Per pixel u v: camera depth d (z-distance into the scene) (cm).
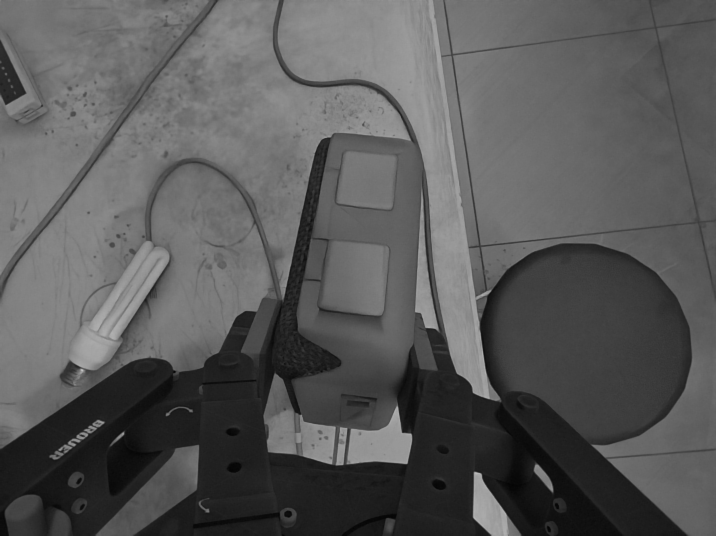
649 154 135.8
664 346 69.7
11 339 50.5
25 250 51.5
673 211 132.9
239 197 50.8
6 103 51.6
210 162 51.1
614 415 68.9
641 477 123.6
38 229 51.4
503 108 141.3
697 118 136.2
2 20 56.4
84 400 10.1
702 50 139.1
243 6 54.2
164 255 47.3
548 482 125.1
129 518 46.8
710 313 128.2
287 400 47.2
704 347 127.1
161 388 11.0
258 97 52.3
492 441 11.5
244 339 14.0
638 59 140.2
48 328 50.3
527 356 71.0
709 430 123.9
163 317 49.5
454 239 48.3
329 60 52.3
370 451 45.9
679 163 134.7
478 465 11.8
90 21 55.5
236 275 49.5
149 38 54.5
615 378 69.5
